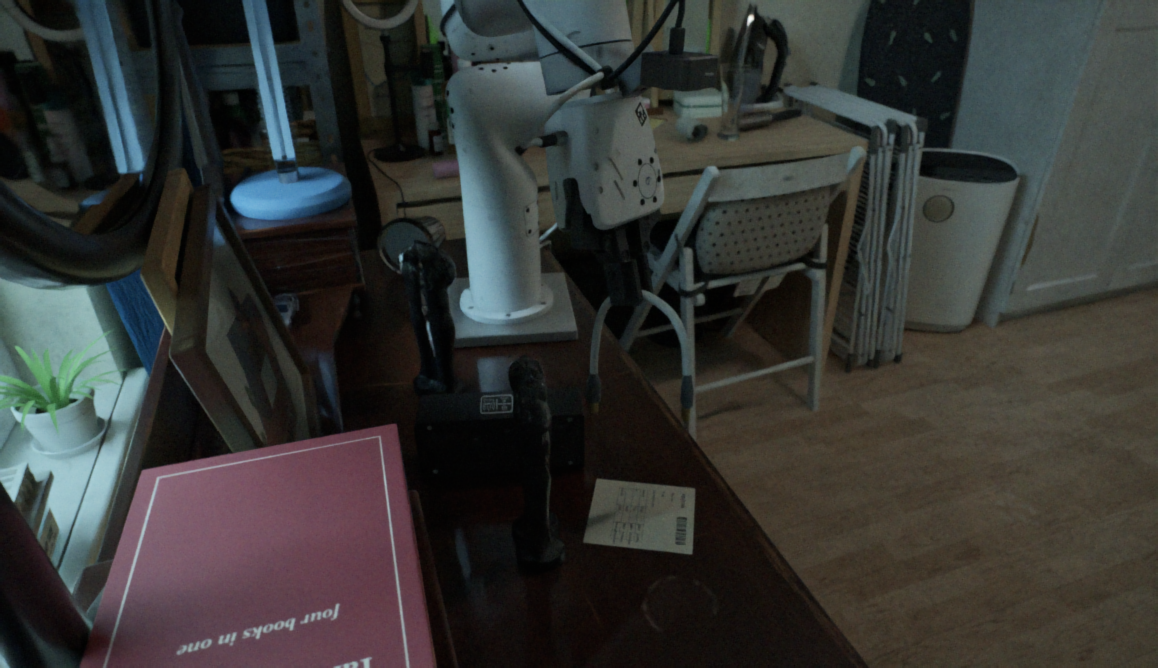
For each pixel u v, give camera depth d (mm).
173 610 313
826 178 1751
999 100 2367
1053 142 2215
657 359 2352
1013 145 2347
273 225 874
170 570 332
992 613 1505
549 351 917
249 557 339
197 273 472
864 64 2295
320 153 1326
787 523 1725
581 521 662
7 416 1010
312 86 1247
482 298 946
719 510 676
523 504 680
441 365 799
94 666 290
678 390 2201
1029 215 2337
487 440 694
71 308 1053
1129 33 2093
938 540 1681
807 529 1708
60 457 963
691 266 1779
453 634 557
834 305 2122
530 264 933
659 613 576
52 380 915
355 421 787
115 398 1089
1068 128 2180
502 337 921
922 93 2417
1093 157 2293
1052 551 1654
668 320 2357
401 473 392
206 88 1193
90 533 853
